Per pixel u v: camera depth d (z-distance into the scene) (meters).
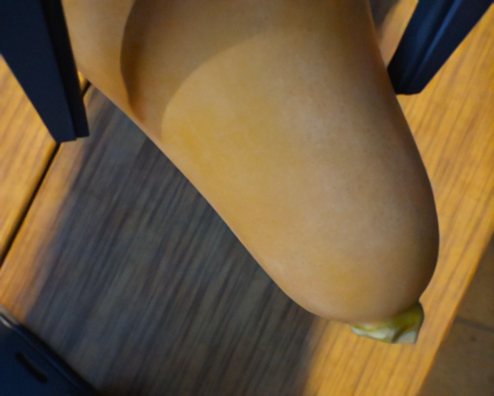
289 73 0.074
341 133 0.077
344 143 0.078
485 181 0.182
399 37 0.183
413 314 0.092
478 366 1.040
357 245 0.080
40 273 0.178
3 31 0.059
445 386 1.037
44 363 0.174
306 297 0.089
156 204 0.179
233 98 0.075
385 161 0.080
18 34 0.060
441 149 0.182
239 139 0.078
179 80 0.076
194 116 0.078
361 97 0.079
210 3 0.071
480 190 0.182
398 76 0.090
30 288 0.177
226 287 0.179
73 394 0.174
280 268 0.088
